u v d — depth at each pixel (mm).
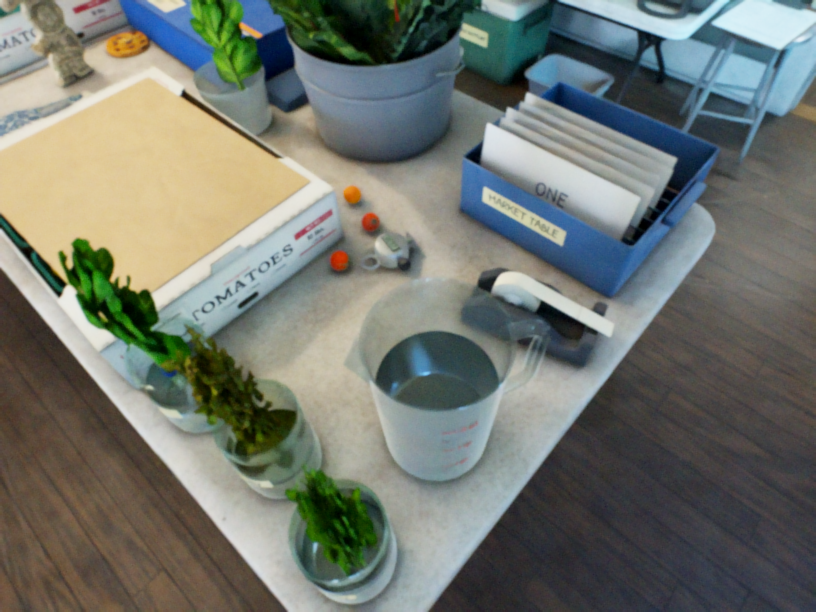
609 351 642
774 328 1516
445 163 856
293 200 682
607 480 1278
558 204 673
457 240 756
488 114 929
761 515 1220
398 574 505
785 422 1350
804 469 1279
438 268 727
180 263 622
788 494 1246
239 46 836
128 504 1278
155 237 649
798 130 2036
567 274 712
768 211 1788
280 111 953
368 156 852
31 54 1068
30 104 990
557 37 2493
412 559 513
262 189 694
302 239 700
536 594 1140
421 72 741
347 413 605
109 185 709
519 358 640
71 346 673
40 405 1441
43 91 1015
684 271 716
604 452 1318
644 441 1332
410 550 518
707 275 1635
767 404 1380
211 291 629
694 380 1427
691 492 1255
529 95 718
